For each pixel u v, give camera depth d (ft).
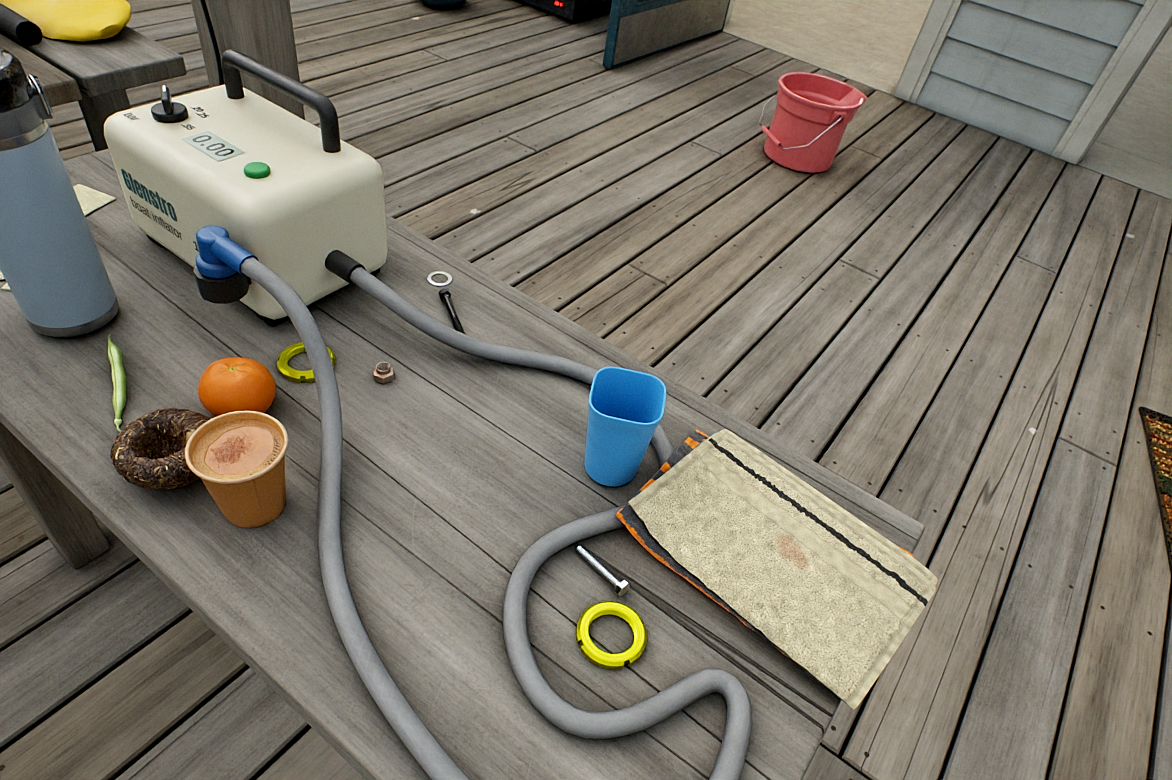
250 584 1.843
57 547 3.863
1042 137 10.197
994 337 6.743
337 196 2.395
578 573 2.001
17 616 3.704
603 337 6.002
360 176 2.445
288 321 2.563
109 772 3.268
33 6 3.704
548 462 2.269
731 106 9.826
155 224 2.589
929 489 5.235
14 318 2.390
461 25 10.615
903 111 10.623
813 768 3.713
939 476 5.343
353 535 1.988
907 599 1.998
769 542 2.070
